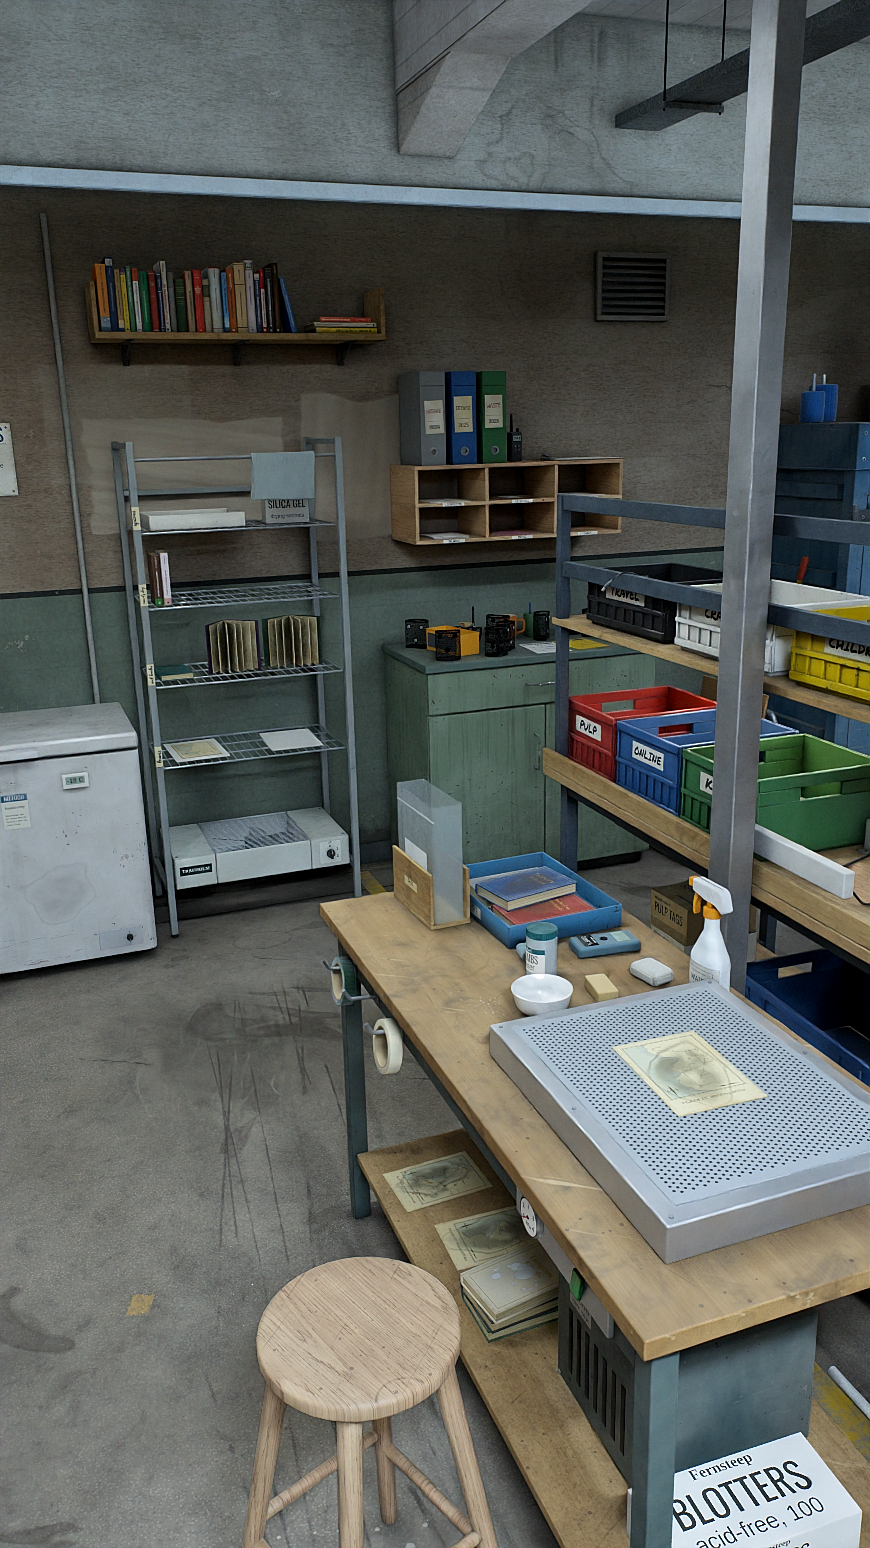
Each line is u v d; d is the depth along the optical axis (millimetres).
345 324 4296
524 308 4722
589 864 4987
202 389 4363
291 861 4512
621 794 3028
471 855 4701
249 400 4433
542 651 4634
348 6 4204
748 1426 1902
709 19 4599
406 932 2469
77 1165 3045
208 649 4329
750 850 2500
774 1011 2907
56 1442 2215
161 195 4146
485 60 3922
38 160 3985
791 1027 2845
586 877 4890
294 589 4506
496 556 4959
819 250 5127
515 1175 1684
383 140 4363
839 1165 1575
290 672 4769
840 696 2280
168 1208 2867
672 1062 1825
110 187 4057
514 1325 2204
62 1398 2315
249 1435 2218
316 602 4686
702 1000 2023
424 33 4014
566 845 3471
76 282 4122
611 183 4716
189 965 4168
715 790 2507
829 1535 1735
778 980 3120
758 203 2144
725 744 2450
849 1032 3212
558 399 4875
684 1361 1810
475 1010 2133
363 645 4851
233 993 3952
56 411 4206
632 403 4999
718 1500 1765
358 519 4704
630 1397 1835
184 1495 2099
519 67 4471
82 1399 2311
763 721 3095
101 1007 3879
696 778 2809
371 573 4782
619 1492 1878
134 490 3931
